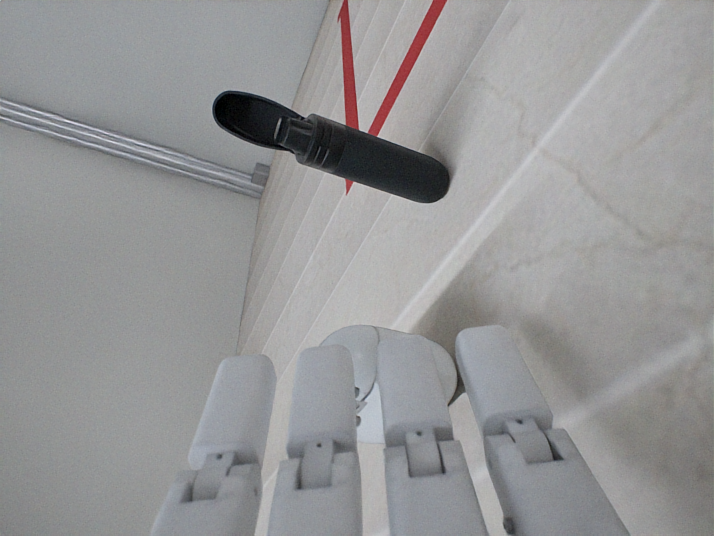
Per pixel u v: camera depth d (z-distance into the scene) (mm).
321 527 73
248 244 818
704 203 89
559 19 148
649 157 104
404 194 188
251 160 880
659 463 85
